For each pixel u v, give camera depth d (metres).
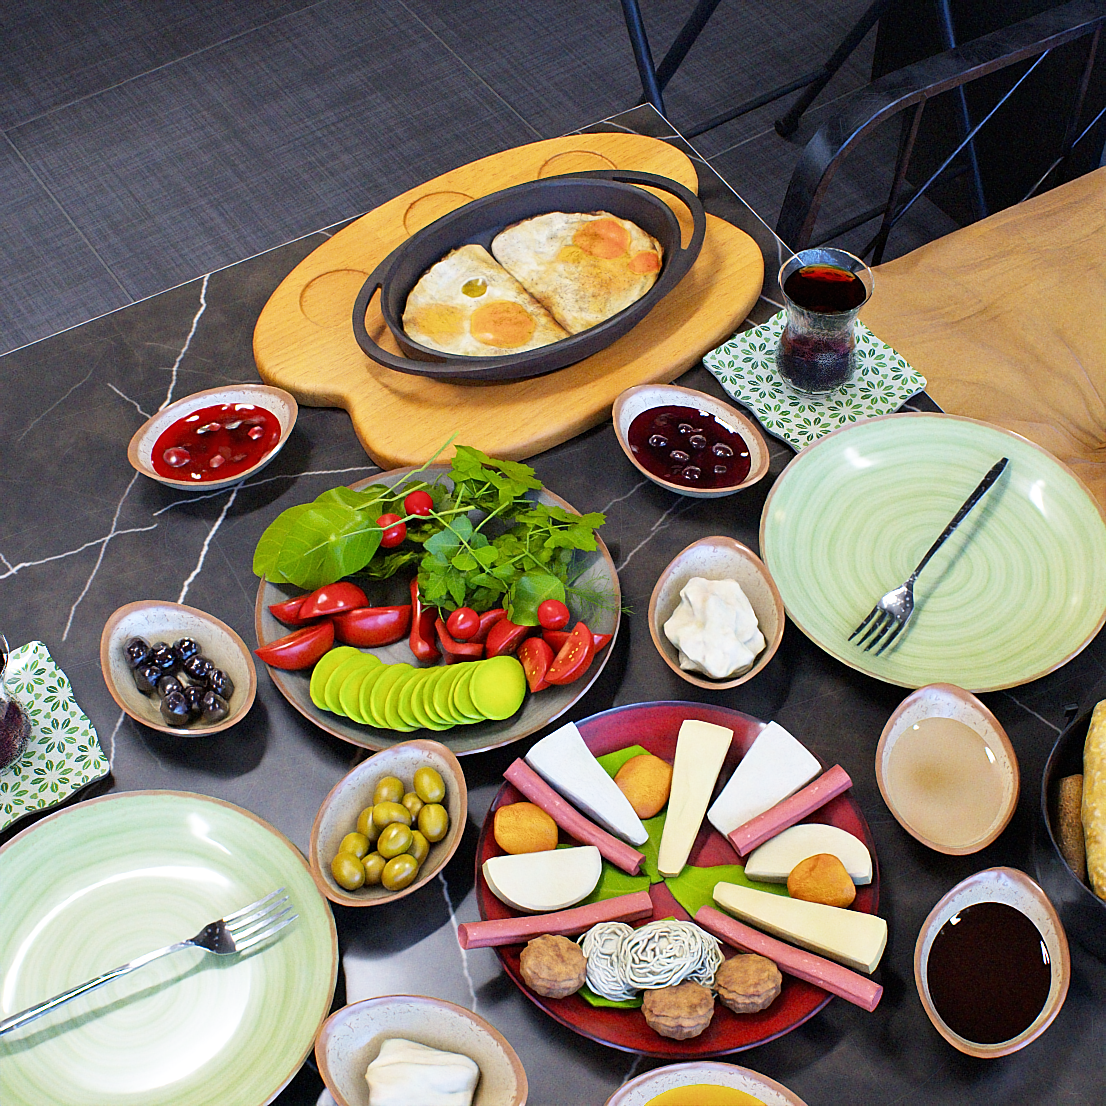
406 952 1.115
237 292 1.446
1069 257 1.818
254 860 1.135
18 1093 1.053
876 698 1.219
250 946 1.111
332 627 1.224
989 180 2.464
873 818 1.166
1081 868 1.115
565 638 1.208
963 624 1.245
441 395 1.353
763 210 2.584
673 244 1.396
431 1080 1.036
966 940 1.096
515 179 1.490
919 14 2.430
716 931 1.102
